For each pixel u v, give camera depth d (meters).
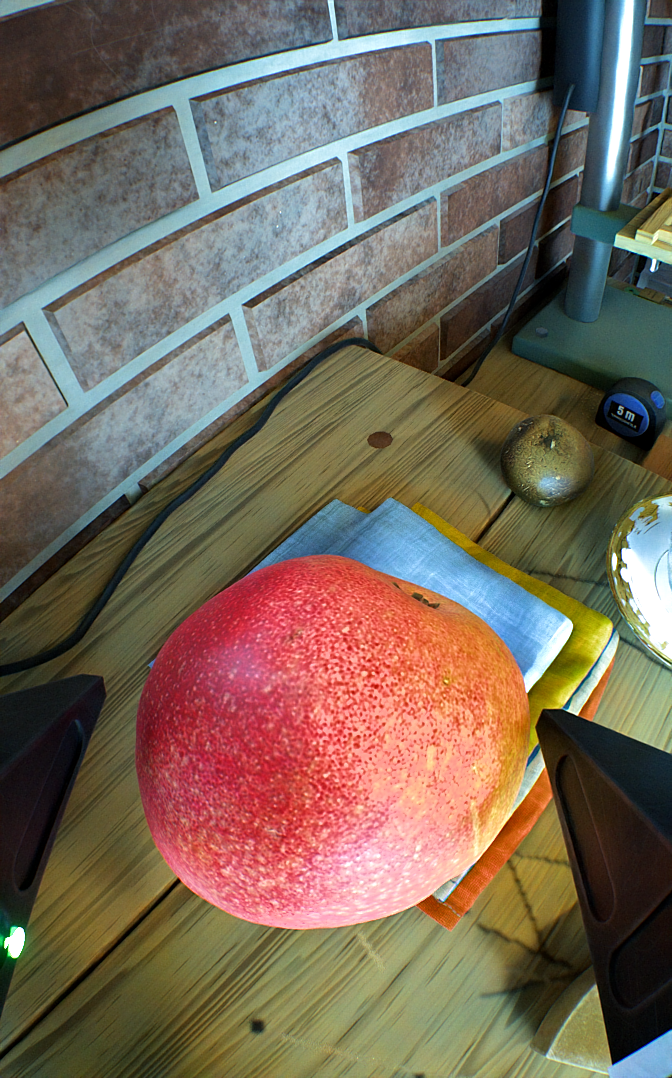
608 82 0.432
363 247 0.437
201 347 0.366
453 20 0.358
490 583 0.288
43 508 0.327
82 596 0.337
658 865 0.057
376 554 0.311
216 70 0.262
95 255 0.277
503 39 0.415
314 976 0.202
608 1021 0.057
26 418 0.289
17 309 0.259
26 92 0.194
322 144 0.345
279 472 0.380
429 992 0.193
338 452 0.386
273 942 0.212
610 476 0.348
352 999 0.195
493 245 0.602
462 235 0.540
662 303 0.738
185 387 0.373
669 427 0.587
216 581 0.332
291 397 0.428
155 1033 0.189
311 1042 0.184
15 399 0.278
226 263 0.343
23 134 0.205
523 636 0.266
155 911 0.224
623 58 0.406
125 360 0.324
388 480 0.365
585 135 0.647
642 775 0.074
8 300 0.246
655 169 0.968
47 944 0.214
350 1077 0.174
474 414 0.395
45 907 0.225
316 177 0.358
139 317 0.315
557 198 0.674
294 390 0.433
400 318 0.533
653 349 0.629
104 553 0.355
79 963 0.208
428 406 0.405
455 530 0.324
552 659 0.258
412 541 0.313
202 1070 0.178
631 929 0.059
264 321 0.397
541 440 0.313
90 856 0.241
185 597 0.328
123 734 0.279
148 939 0.215
